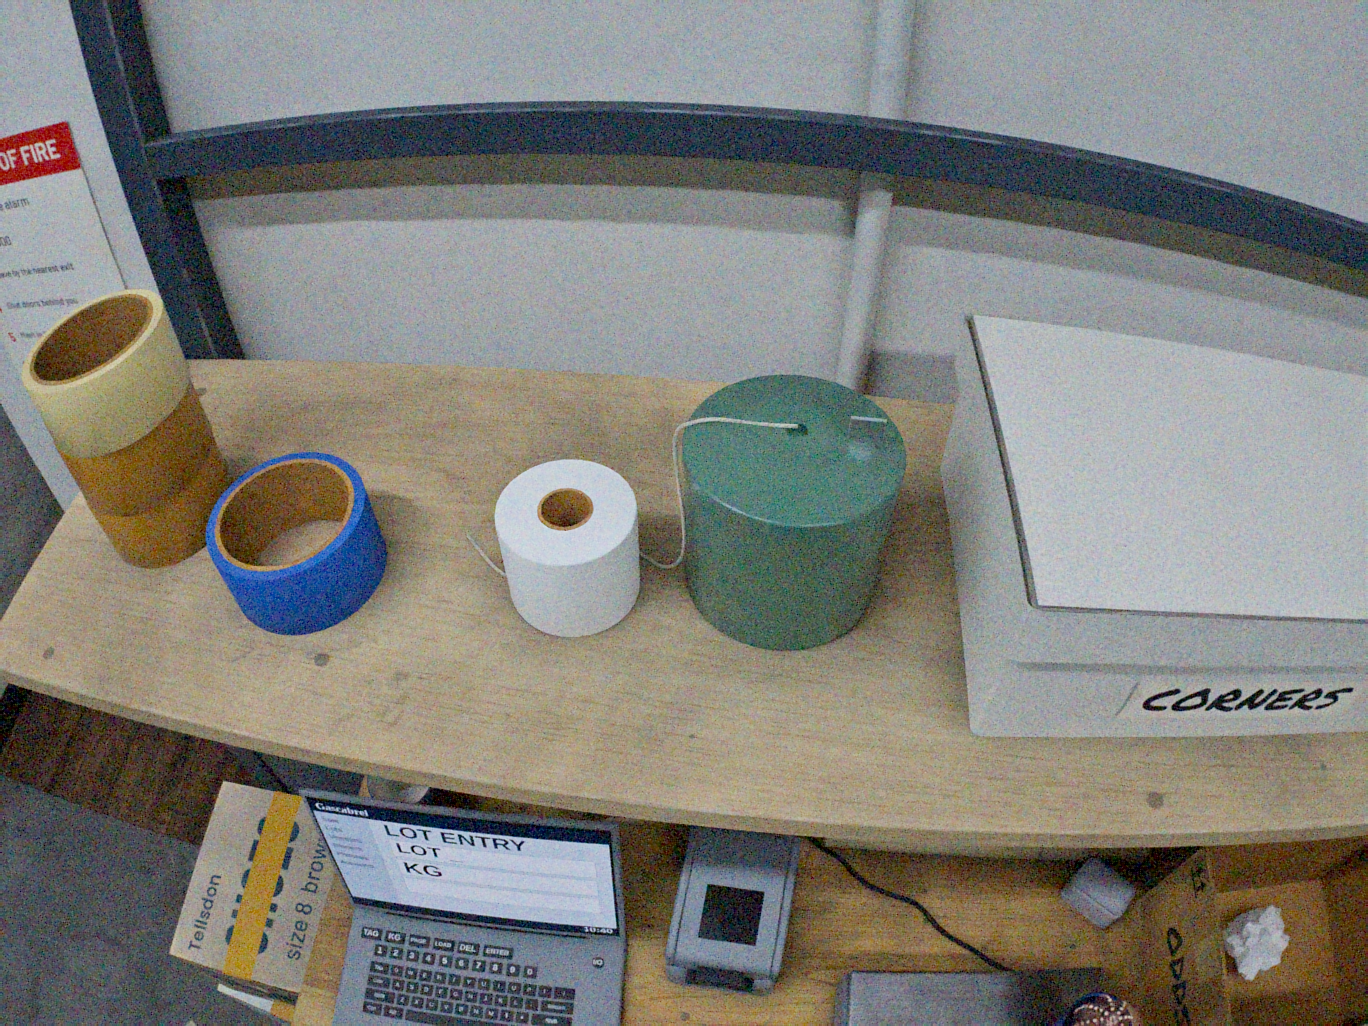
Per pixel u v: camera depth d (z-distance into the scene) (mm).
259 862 1123
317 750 407
